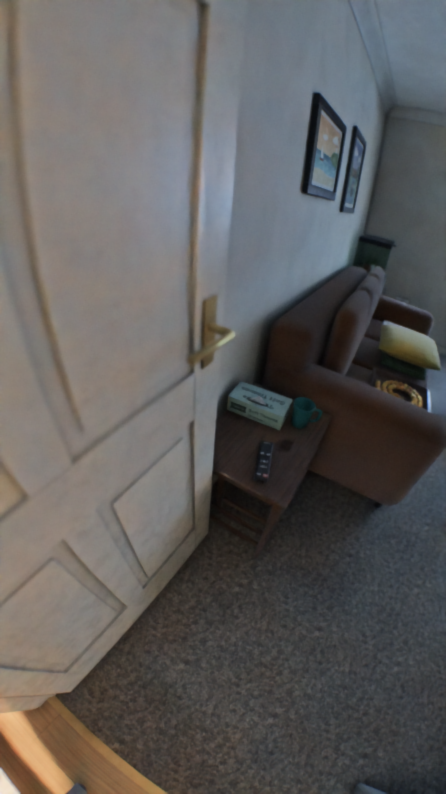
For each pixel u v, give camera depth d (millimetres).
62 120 183
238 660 802
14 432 282
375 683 698
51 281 260
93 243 282
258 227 845
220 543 1185
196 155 343
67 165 213
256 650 832
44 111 166
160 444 573
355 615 923
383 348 1537
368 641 833
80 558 470
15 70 128
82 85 175
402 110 1768
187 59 240
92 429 405
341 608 952
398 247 2572
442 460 1598
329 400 1138
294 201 986
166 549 857
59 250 252
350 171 1399
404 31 752
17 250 220
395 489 1148
